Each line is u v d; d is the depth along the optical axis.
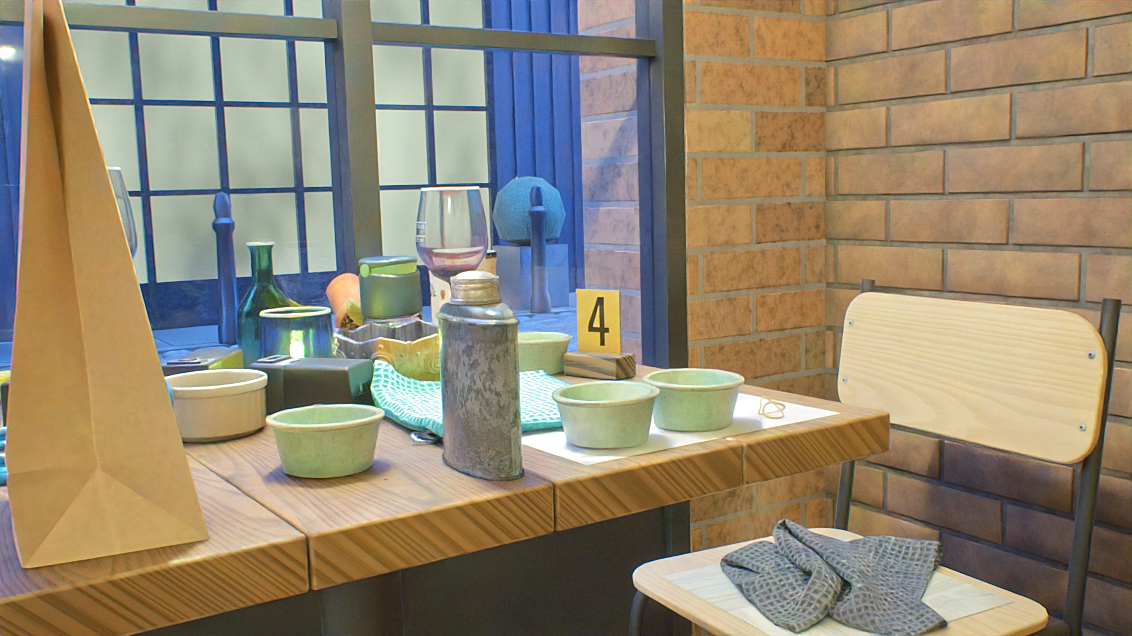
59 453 0.527
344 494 0.629
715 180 1.704
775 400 0.867
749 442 0.733
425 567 1.511
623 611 1.709
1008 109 1.521
